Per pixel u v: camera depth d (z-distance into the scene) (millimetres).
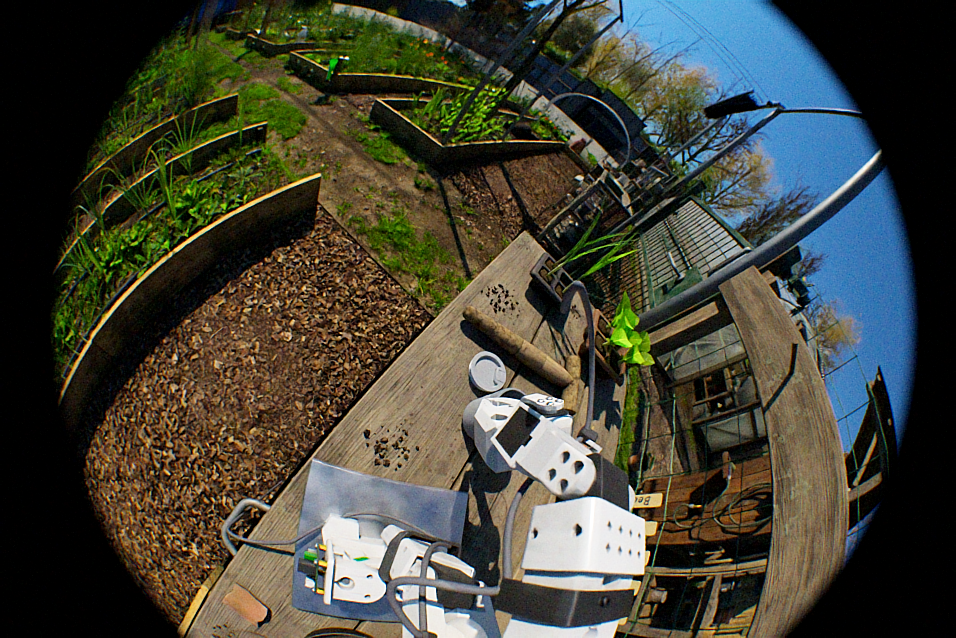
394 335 1112
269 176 880
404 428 272
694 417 3081
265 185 863
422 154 1775
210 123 734
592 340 153
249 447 584
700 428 2814
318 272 1008
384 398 274
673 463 2153
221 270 713
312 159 1203
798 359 178
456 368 344
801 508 70
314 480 183
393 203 1436
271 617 74
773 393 198
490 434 153
